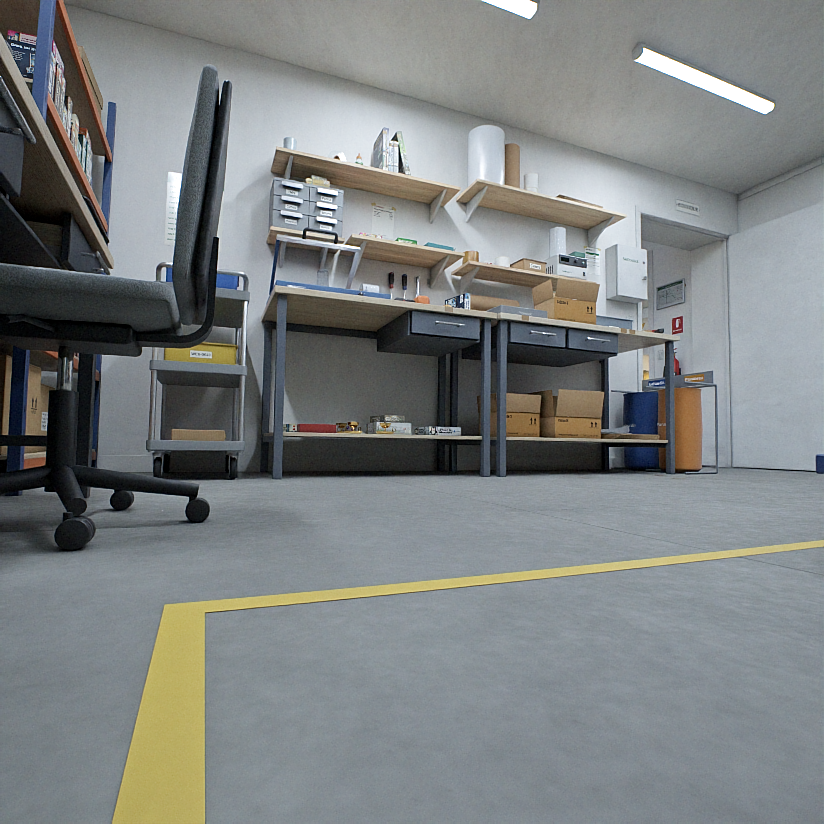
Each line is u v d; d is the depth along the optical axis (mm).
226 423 2883
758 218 4431
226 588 607
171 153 2830
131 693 349
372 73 3185
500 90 3322
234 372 2266
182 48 2872
